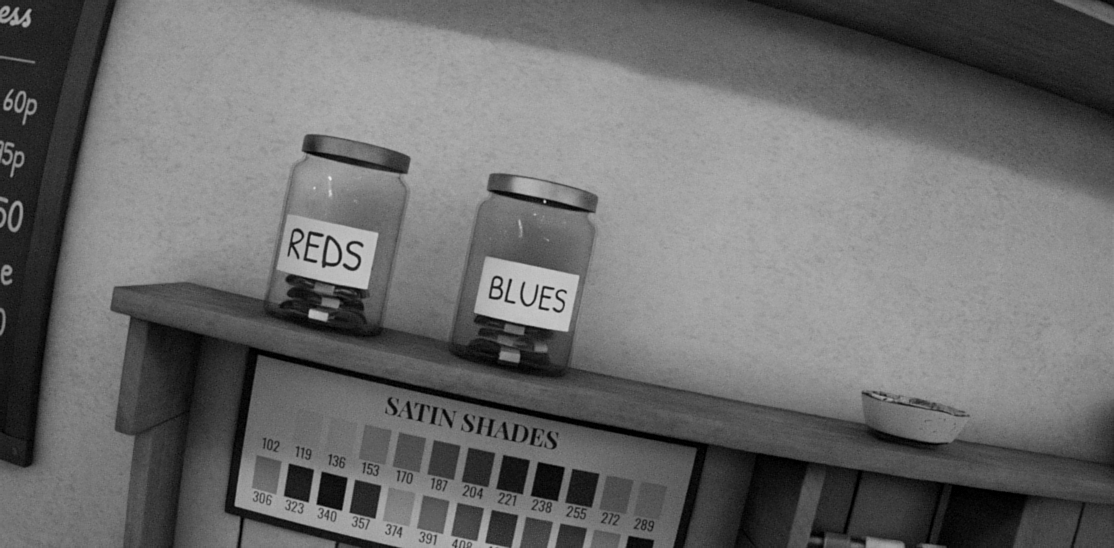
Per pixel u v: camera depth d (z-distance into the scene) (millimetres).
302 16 868
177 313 686
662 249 876
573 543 855
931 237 883
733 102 878
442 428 852
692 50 877
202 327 687
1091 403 888
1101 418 889
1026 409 886
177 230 864
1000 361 885
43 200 842
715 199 877
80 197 862
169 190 864
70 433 861
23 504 859
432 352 751
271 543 854
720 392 877
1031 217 886
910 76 883
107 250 862
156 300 686
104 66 862
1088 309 888
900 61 882
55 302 861
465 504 853
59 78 852
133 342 705
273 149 867
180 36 864
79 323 862
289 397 849
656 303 876
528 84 873
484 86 872
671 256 876
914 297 882
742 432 697
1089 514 876
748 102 878
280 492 848
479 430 853
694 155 877
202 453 853
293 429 849
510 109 873
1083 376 888
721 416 721
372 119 869
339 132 869
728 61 878
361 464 850
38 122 851
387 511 851
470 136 872
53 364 861
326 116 868
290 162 867
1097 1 650
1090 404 888
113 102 863
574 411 694
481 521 853
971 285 884
